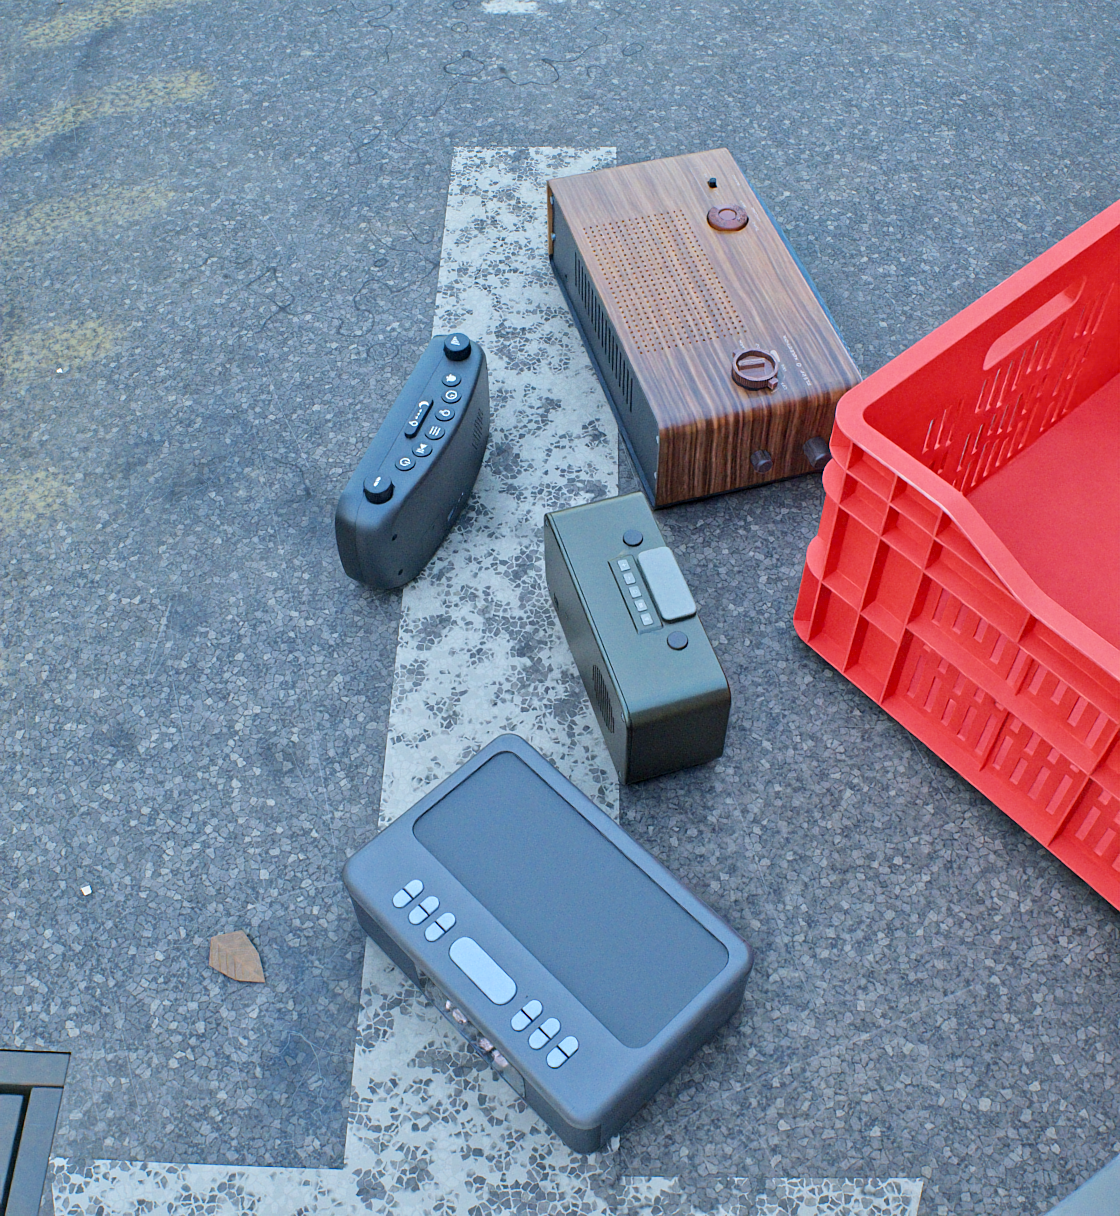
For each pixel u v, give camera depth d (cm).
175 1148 74.9
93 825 86.6
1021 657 91.5
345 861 85.1
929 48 136.2
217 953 81.2
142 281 116.7
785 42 136.9
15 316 114.5
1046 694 77.6
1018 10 140.6
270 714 91.3
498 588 97.0
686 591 85.1
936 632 82.1
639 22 139.2
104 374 110.2
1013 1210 72.5
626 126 128.6
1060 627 71.9
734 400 94.6
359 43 137.6
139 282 116.7
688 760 86.2
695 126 128.5
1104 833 80.7
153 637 95.0
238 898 83.7
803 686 92.1
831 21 139.2
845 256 117.4
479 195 122.6
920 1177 73.6
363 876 76.7
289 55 136.6
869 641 89.0
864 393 78.4
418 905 75.8
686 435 94.3
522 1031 71.5
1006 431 96.9
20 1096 77.0
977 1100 76.0
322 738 90.2
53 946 81.9
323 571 98.2
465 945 74.2
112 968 81.1
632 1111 74.4
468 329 112.4
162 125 130.0
